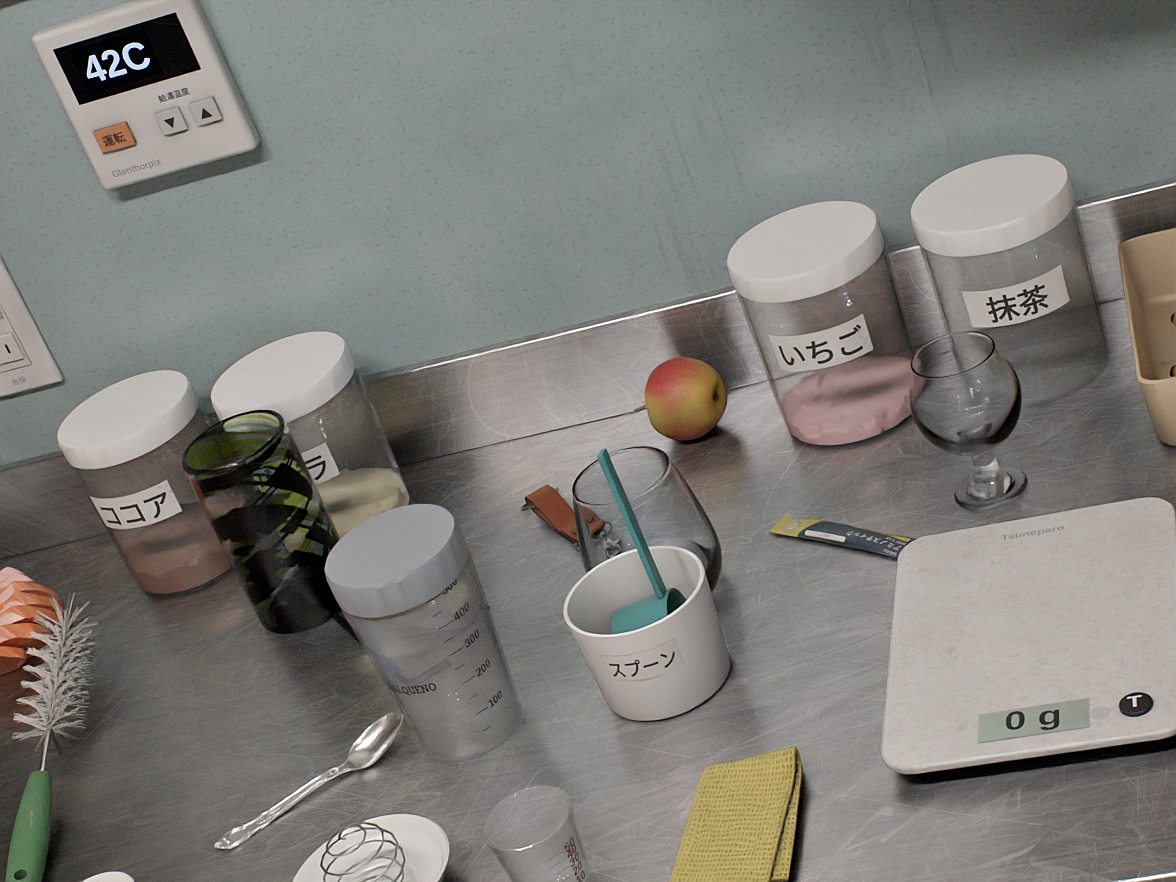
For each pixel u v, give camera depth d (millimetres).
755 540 1442
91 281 1666
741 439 1562
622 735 1307
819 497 1461
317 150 1583
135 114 1567
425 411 1676
